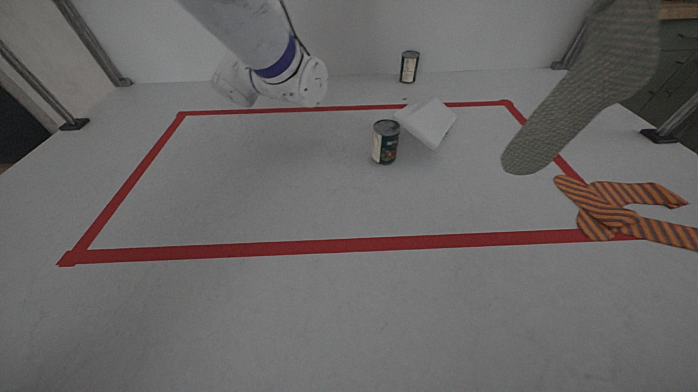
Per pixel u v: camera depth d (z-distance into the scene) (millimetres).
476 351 381
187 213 574
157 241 525
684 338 387
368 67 1041
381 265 479
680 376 356
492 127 780
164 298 445
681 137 1641
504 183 617
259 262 488
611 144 711
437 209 567
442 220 546
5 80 1792
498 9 908
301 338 398
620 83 301
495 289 443
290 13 892
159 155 721
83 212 583
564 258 480
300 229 538
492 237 515
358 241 515
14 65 687
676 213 546
